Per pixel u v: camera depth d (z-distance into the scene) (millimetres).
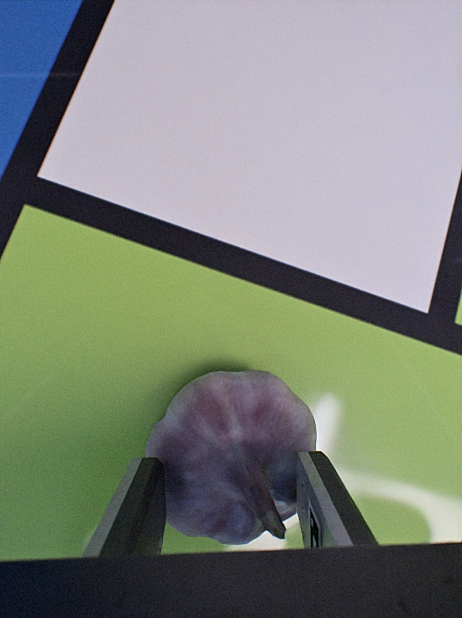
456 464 181
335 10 208
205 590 61
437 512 177
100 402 168
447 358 187
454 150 204
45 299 171
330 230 190
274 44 201
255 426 133
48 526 159
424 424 182
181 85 192
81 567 65
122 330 173
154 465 125
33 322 169
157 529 116
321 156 195
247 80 196
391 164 199
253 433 132
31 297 171
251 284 182
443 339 188
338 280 187
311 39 204
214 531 135
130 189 182
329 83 201
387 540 172
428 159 201
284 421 138
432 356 187
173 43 195
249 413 135
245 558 66
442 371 186
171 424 140
